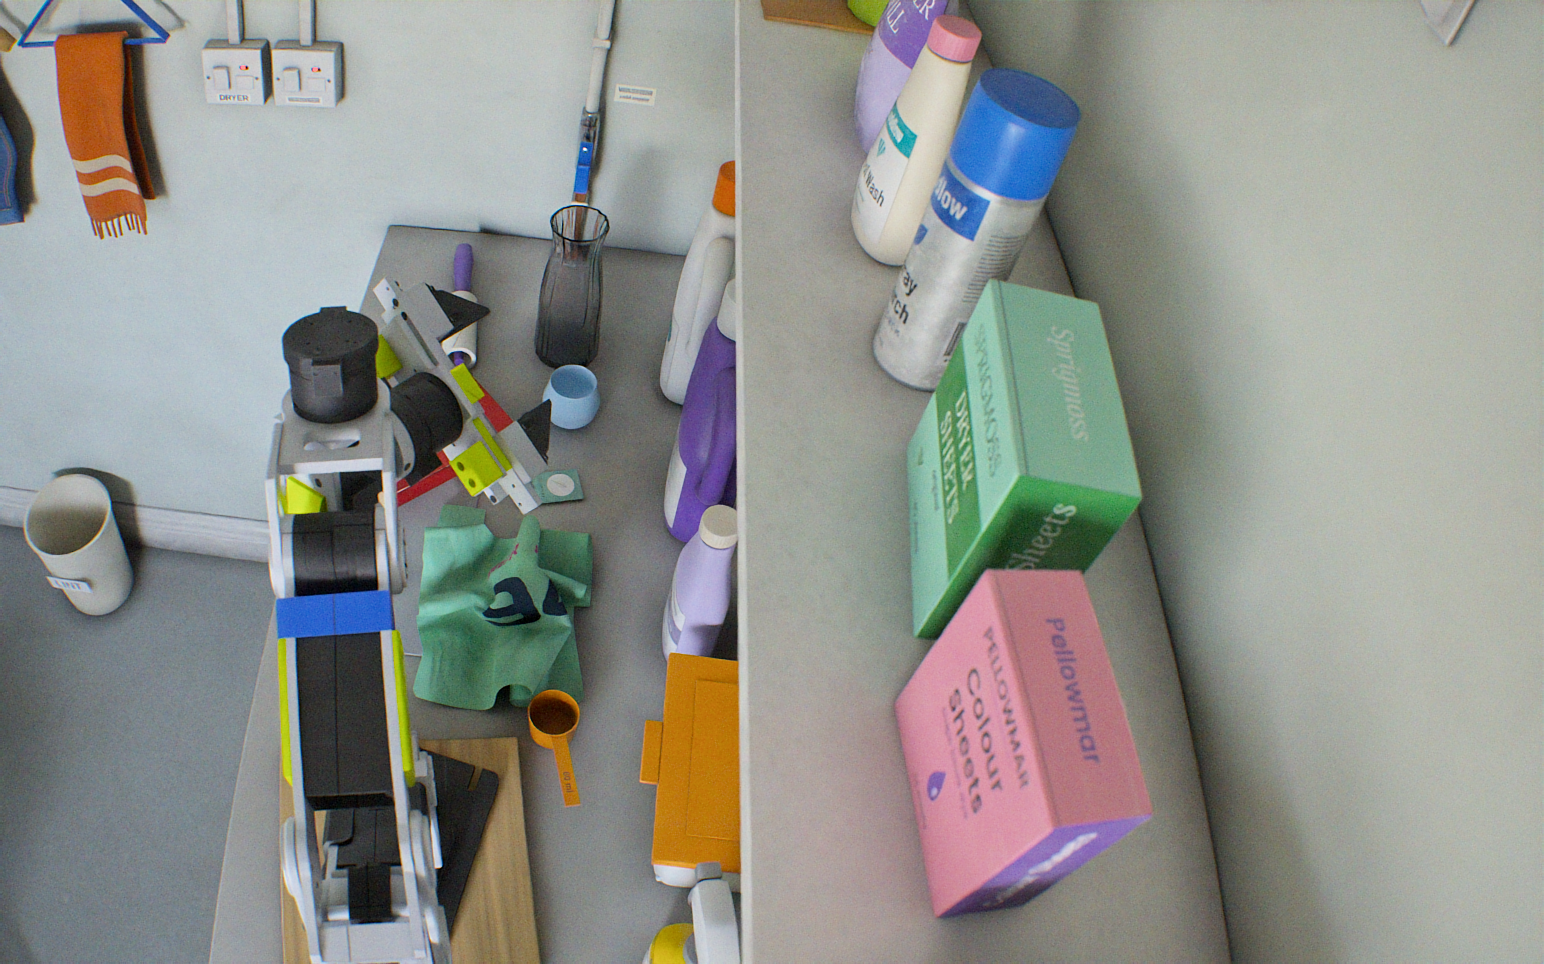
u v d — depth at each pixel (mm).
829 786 479
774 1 918
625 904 927
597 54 1172
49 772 1652
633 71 1227
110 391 1635
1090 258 723
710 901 696
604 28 1143
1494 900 301
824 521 570
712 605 990
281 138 1264
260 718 950
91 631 1847
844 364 644
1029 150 501
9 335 1502
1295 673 456
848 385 634
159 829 1659
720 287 1130
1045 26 820
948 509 516
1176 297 602
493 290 1355
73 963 1456
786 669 512
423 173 1333
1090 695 392
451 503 1144
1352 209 436
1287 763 451
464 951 855
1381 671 395
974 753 420
